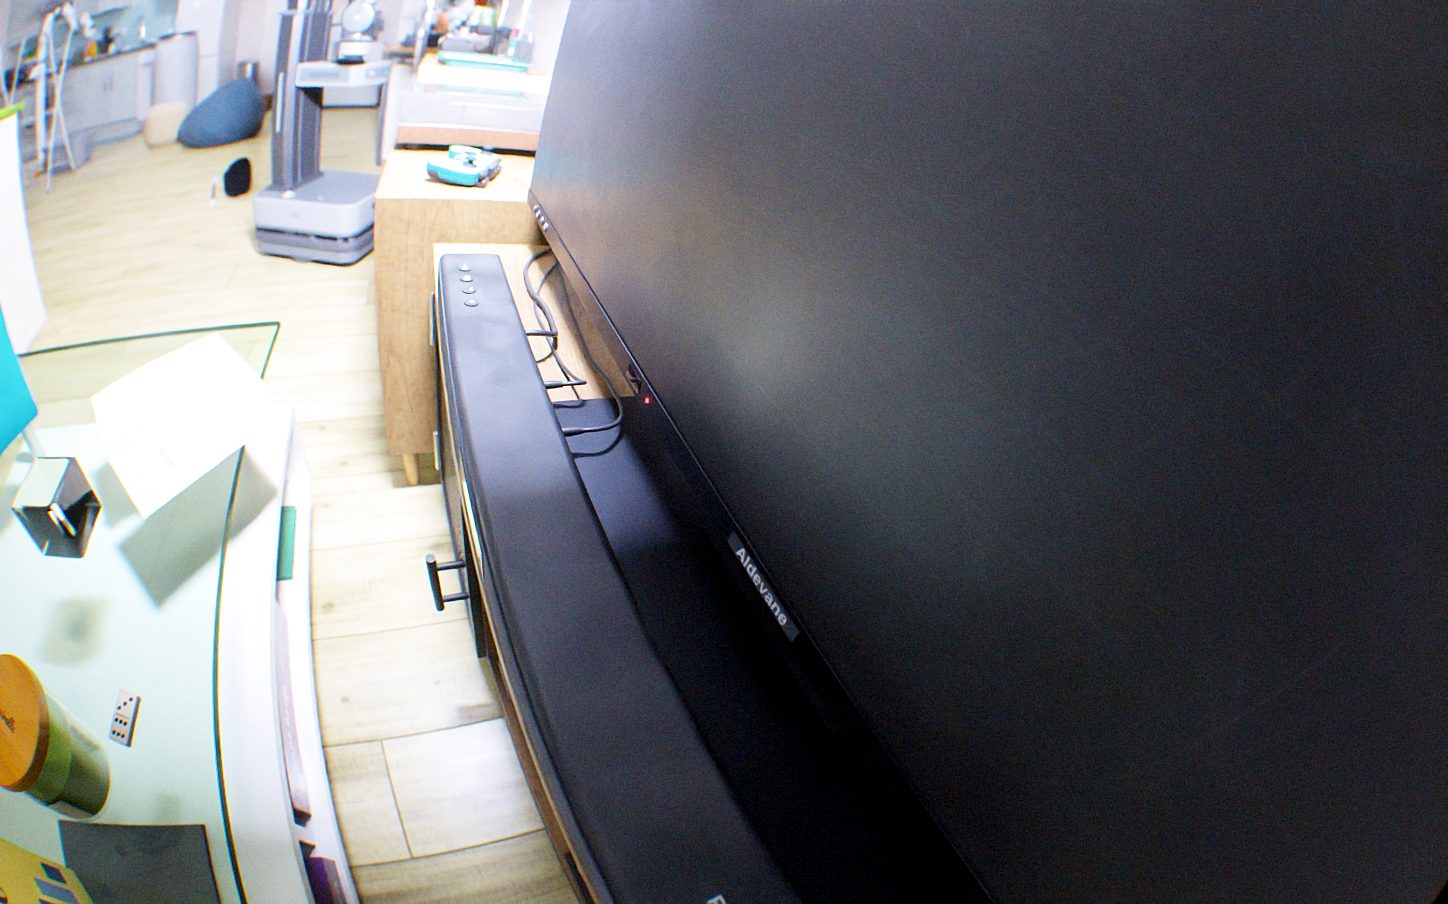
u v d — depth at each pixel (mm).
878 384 195
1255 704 72
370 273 1560
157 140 2074
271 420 486
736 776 234
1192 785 82
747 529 277
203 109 2126
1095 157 112
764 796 227
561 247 530
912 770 181
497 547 259
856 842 212
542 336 489
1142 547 110
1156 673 102
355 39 1079
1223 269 86
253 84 2418
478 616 584
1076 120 114
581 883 443
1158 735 97
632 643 240
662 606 312
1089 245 119
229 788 257
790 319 235
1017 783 138
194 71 2316
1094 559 123
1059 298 130
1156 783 93
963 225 155
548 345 529
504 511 279
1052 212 127
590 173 449
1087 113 110
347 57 1115
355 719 577
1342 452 59
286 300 1293
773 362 248
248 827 239
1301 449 70
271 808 268
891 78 169
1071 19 104
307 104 1286
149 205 1471
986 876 140
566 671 217
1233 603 84
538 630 229
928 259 169
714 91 270
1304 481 69
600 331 439
